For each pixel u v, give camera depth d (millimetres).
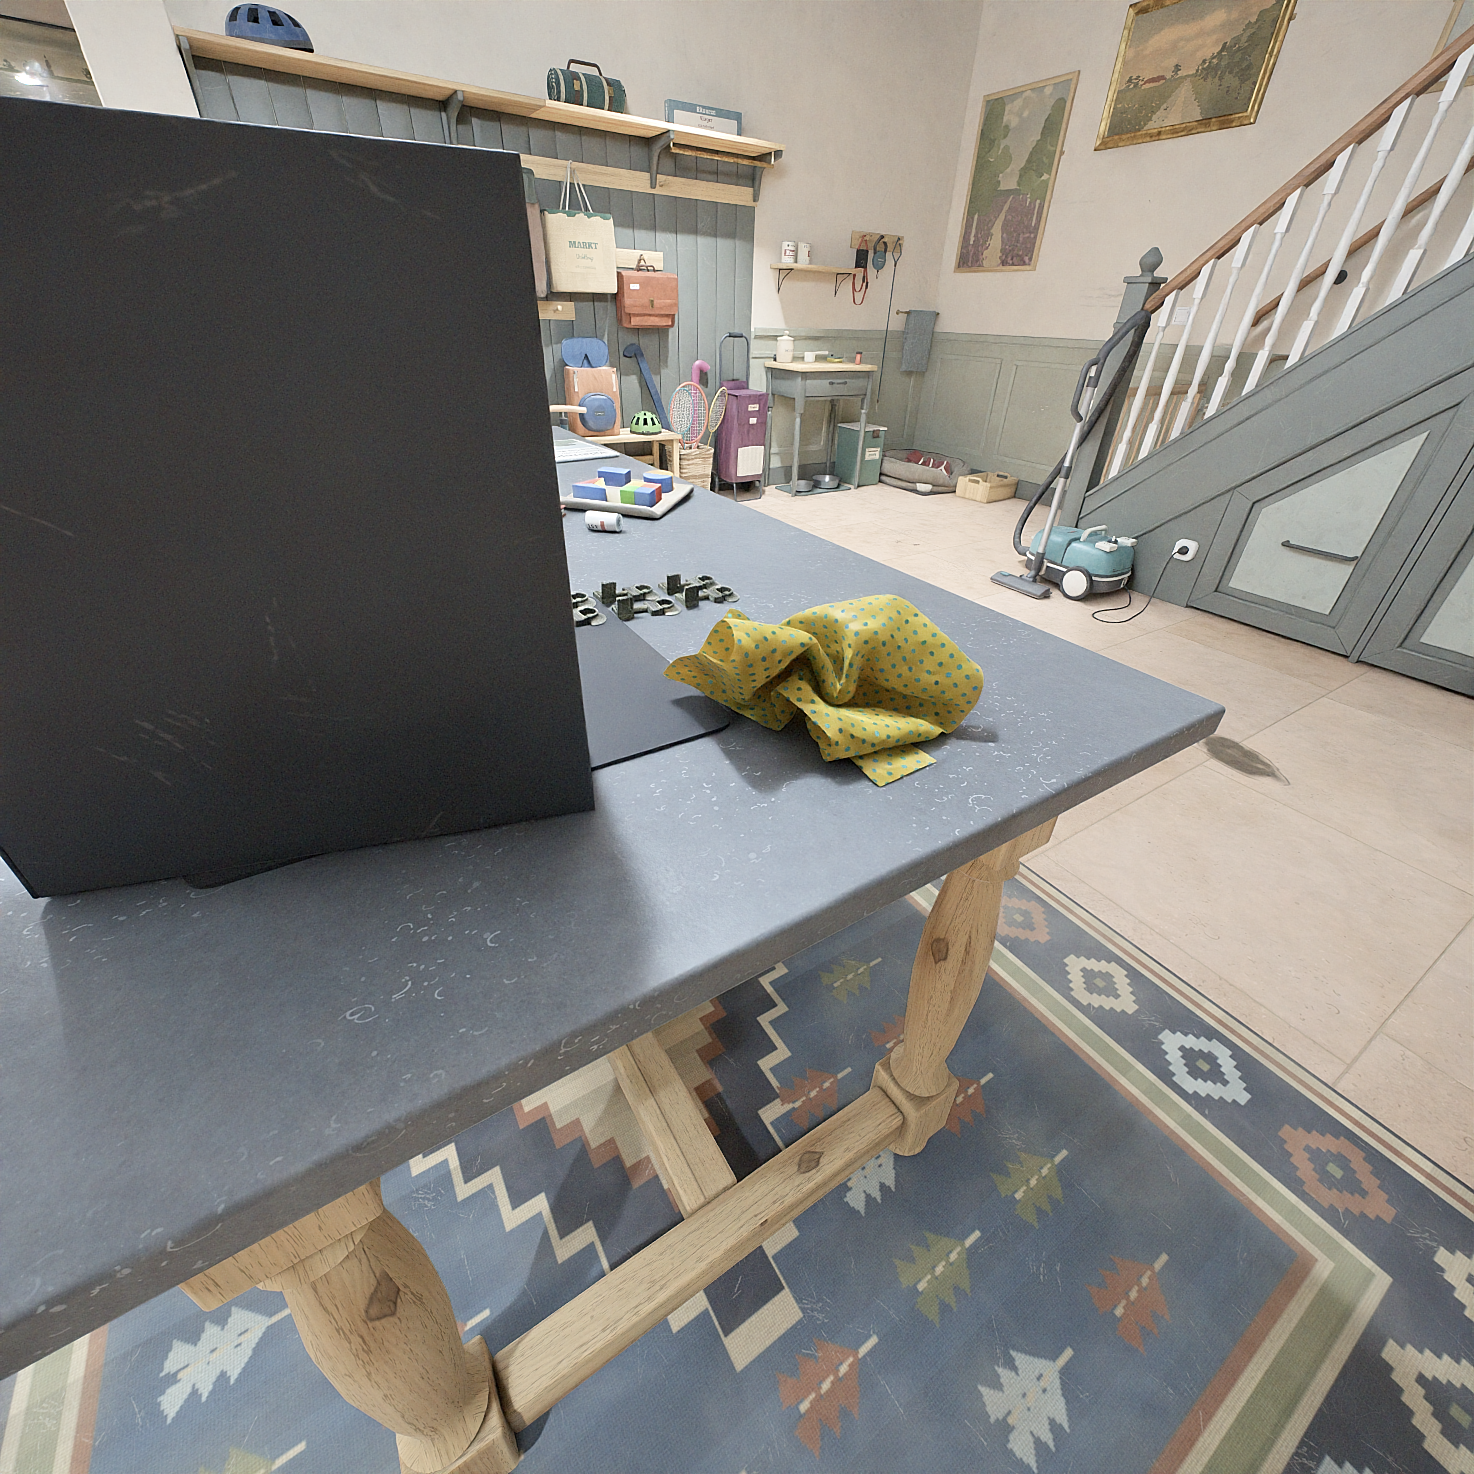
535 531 322
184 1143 253
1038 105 3912
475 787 386
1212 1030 1174
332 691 333
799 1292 841
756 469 4283
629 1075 941
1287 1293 860
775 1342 800
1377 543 2375
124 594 287
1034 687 589
